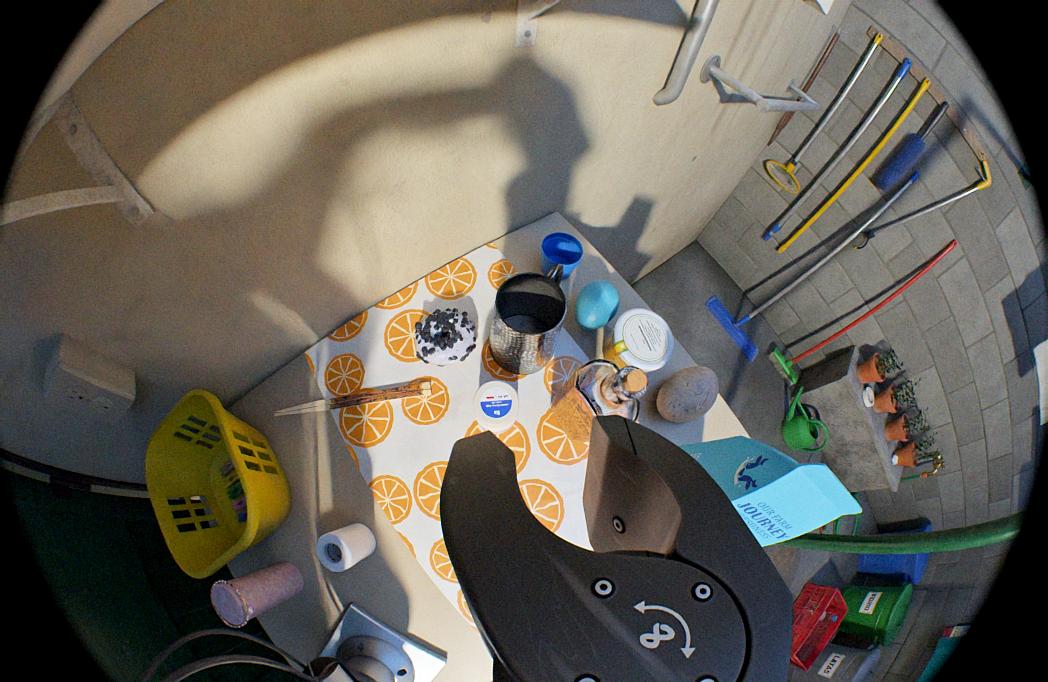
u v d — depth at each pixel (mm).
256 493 220
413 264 422
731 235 1500
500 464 98
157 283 160
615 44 269
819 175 869
